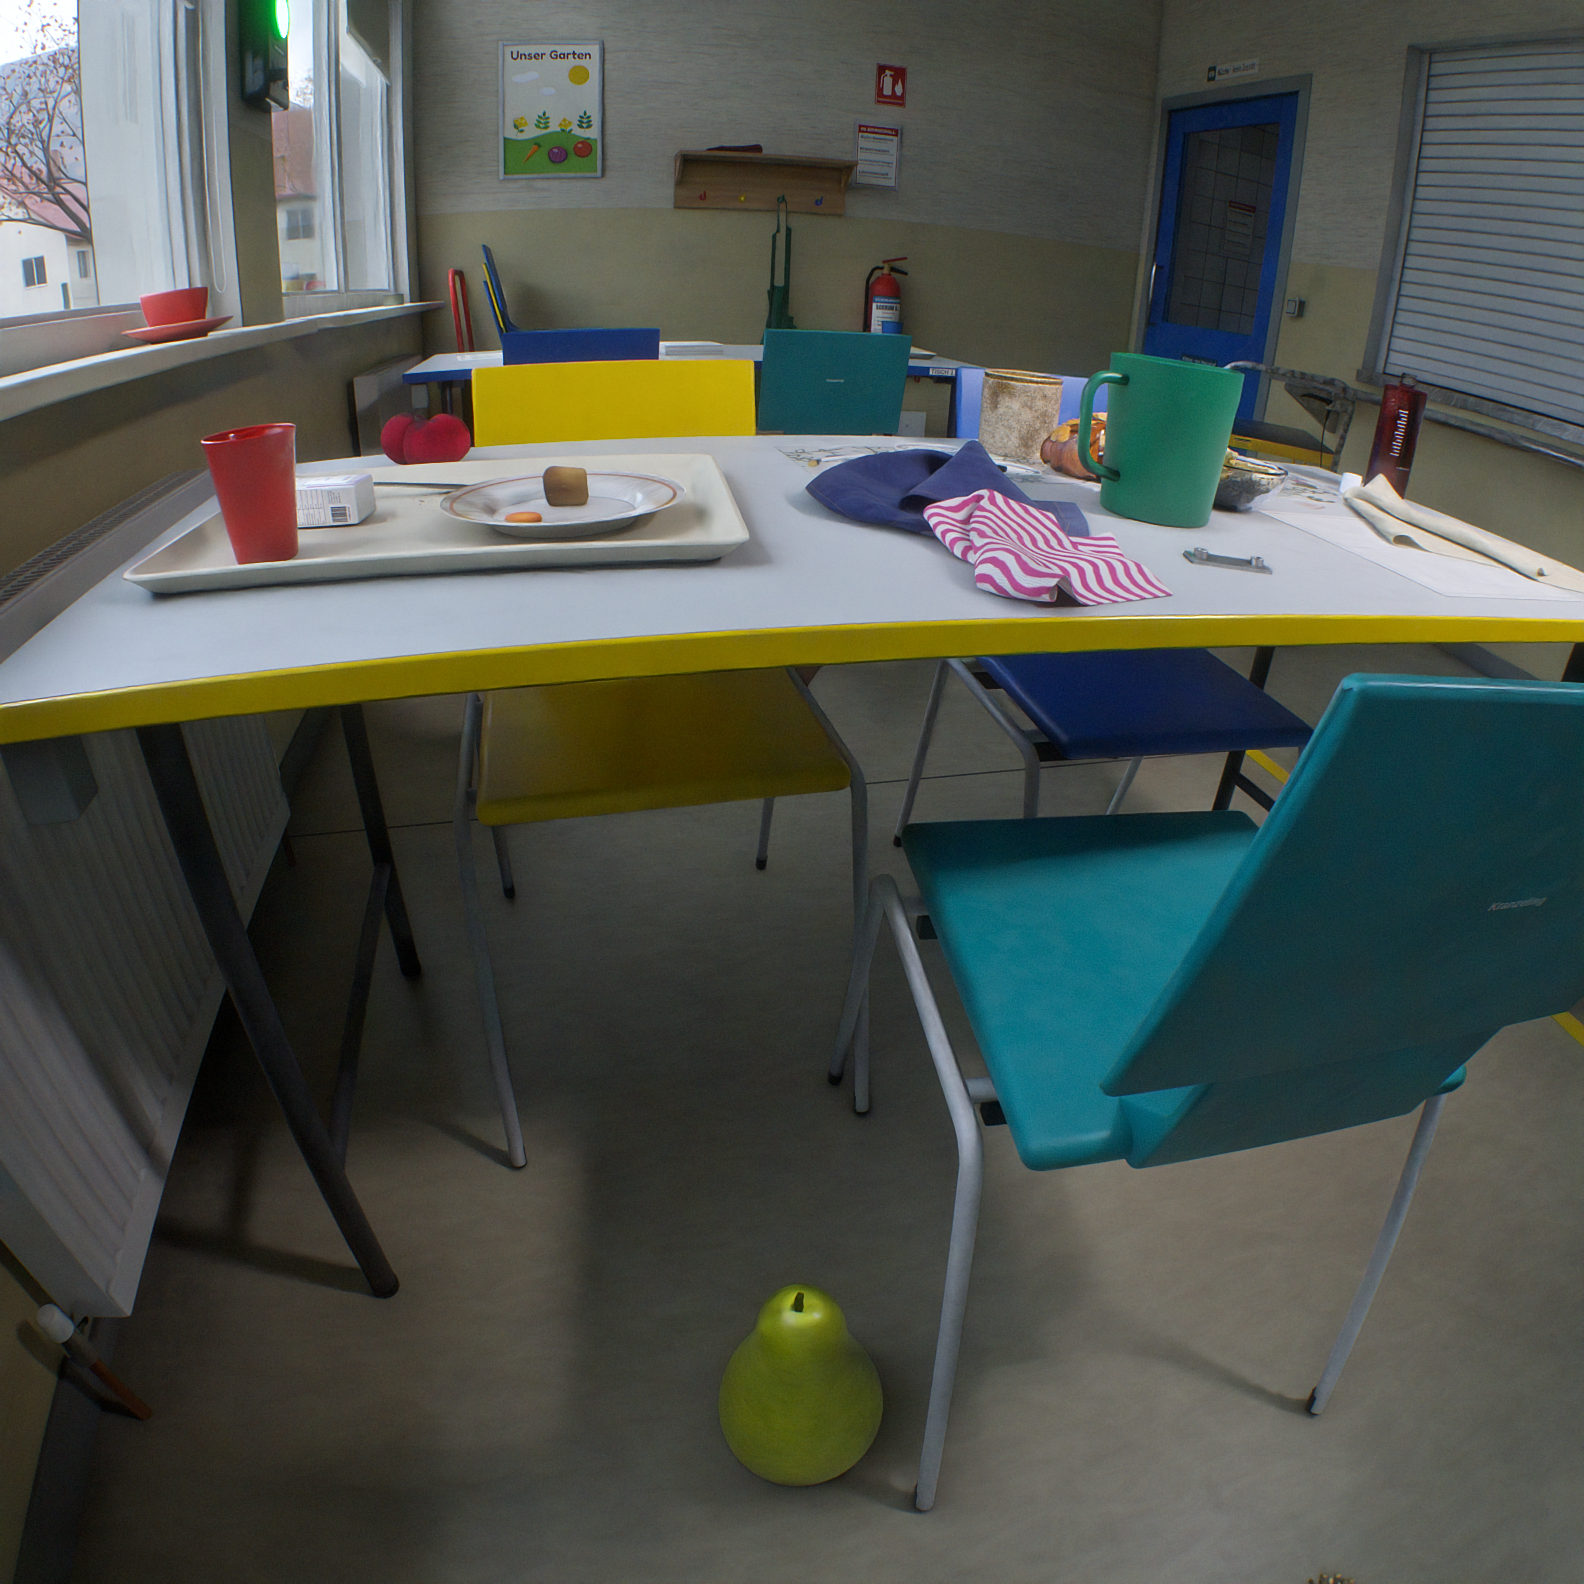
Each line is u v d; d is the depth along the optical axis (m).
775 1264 0.942
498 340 3.798
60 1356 0.656
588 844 1.632
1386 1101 0.549
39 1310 0.588
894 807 1.783
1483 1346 0.795
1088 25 3.541
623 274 3.781
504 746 0.976
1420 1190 0.997
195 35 1.153
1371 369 3.028
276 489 0.591
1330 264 3.036
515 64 3.177
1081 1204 1.014
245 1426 0.710
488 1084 1.142
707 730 1.024
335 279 2.424
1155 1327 0.867
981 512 0.691
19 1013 0.611
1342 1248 0.935
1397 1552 0.618
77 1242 0.625
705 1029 1.255
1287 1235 0.958
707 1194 1.019
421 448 0.884
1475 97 2.241
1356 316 2.976
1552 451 2.055
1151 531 0.796
